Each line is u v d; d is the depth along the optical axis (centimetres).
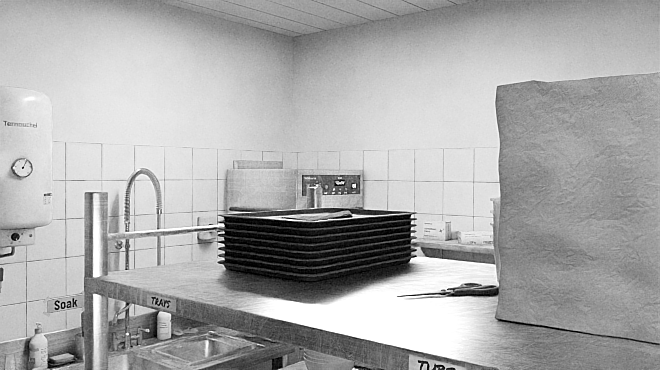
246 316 94.8
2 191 245.5
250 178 368.1
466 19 347.9
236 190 376.5
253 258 130.4
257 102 411.1
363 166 396.8
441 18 358.4
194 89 370.2
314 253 120.9
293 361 343.2
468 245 322.1
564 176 84.0
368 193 394.4
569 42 310.5
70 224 310.8
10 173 247.0
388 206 384.3
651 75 77.7
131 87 336.7
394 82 380.5
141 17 340.9
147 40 344.2
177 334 351.4
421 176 368.3
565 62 311.9
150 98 346.3
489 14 338.8
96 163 321.3
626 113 79.7
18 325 291.5
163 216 354.3
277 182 353.0
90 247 126.1
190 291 111.4
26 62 292.5
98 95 321.6
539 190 86.3
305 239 120.7
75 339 306.5
